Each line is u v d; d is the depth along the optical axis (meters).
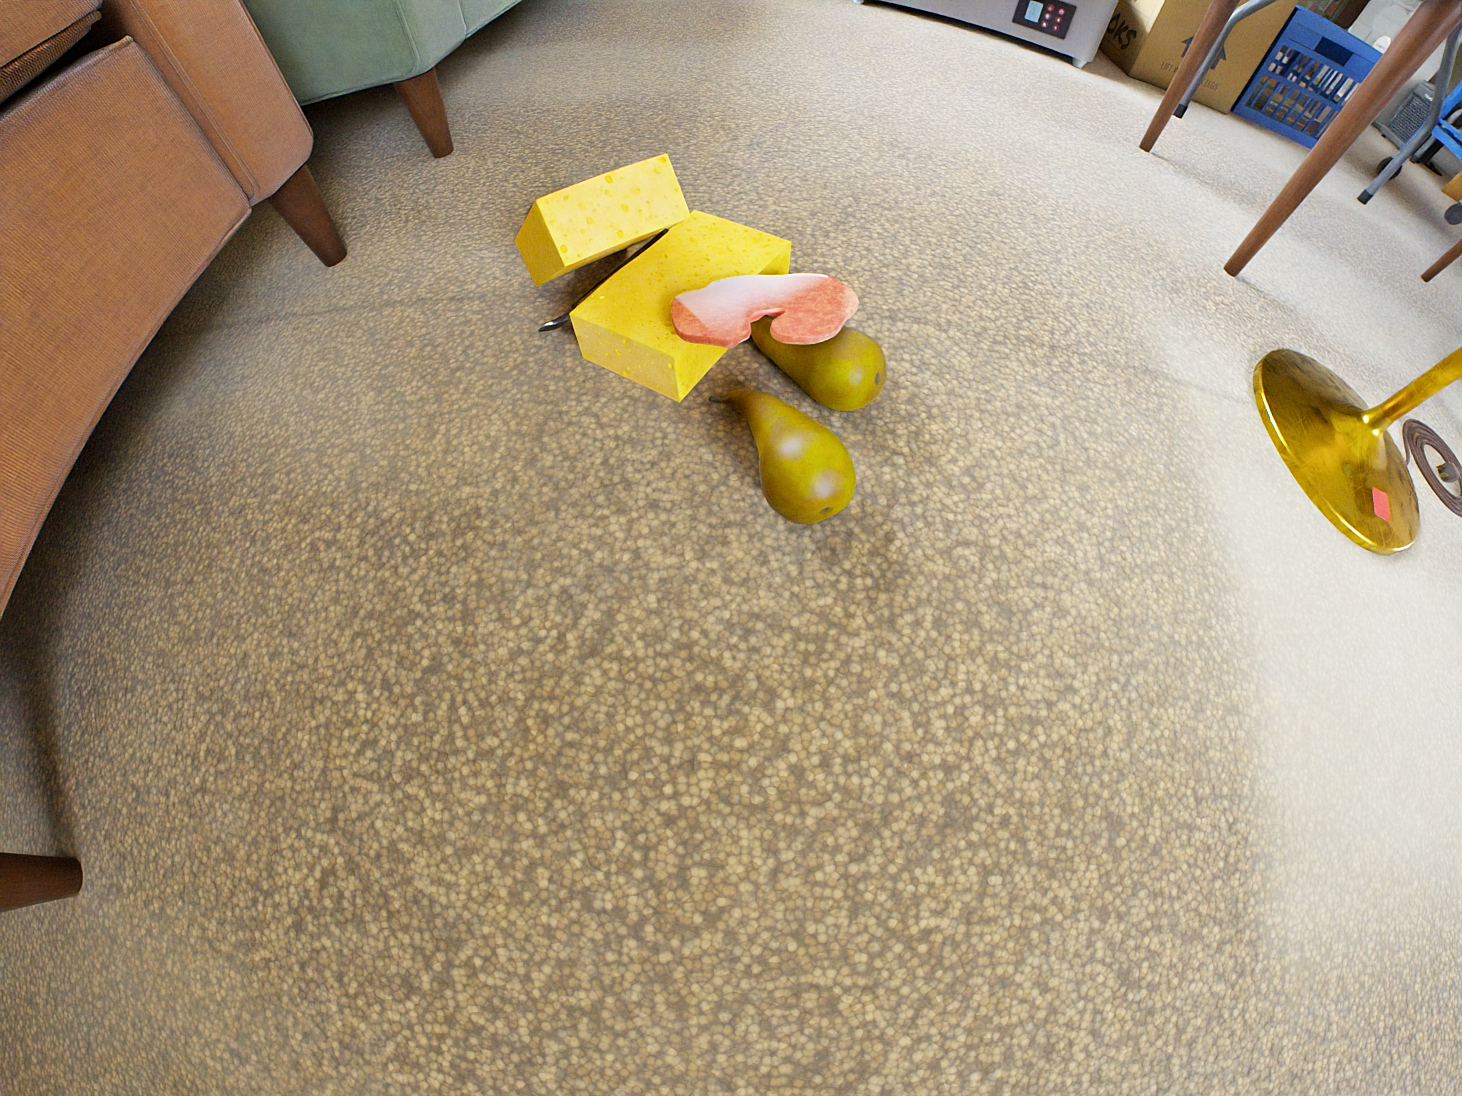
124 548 0.355
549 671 0.322
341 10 0.354
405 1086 0.224
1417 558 0.357
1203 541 0.358
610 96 0.628
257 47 0.268
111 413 0.423
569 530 0.356
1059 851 0.280
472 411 0.396
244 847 0.271
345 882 0.269
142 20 0.182
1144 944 0.254
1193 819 0.281
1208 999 0.235
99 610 0.332
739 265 0.386
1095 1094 0.220
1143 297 0.469
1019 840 0.284
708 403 0.395
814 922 0.270
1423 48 0.201
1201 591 0.342
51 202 0.179
